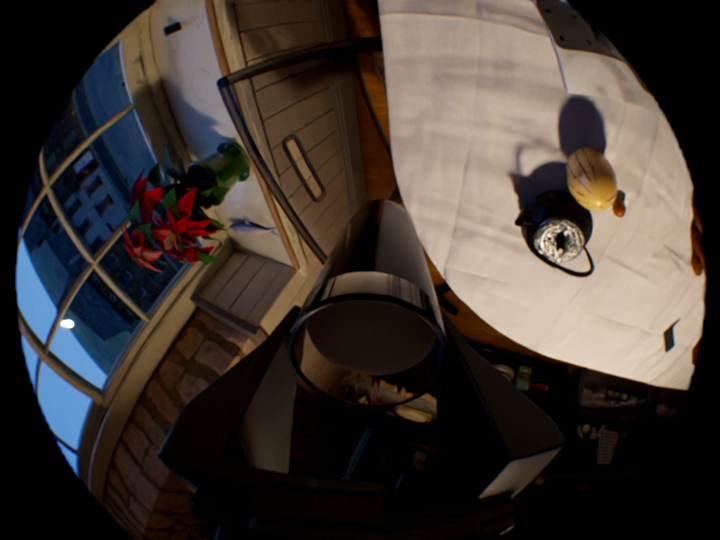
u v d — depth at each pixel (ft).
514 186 1.123
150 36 1.241
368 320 0.377
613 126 0.621
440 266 1.763
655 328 1.099
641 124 0.491
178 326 3.191
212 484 0.167
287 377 0.341
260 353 0.295
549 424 0.191
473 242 1.500
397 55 0.877
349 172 3.948
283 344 0.326
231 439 0.191
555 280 1.391
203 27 1.227
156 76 1.704
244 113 1.911
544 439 0.177
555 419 4.985
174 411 2.543
